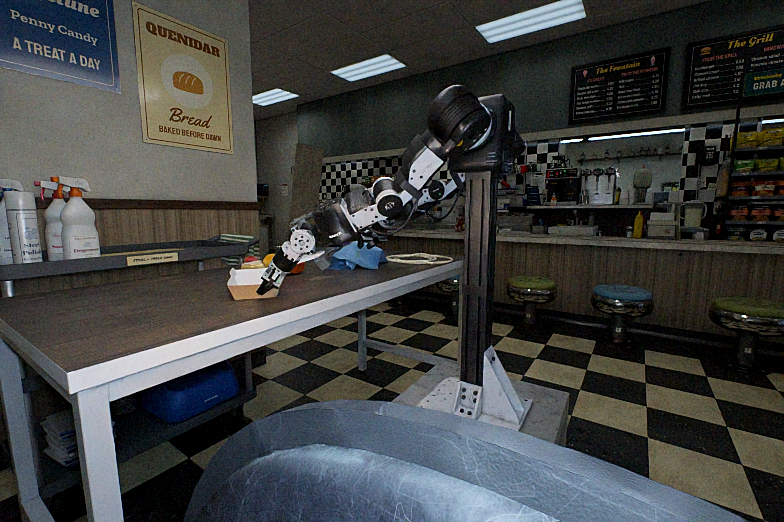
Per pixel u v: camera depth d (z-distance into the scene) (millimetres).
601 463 103
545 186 5069
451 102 670
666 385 2009
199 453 1446
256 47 4784
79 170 1469
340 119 6764
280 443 157
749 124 3816
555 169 4726
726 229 3698
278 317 778
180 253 1320
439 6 3827
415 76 5758
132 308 807
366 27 4270
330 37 4513
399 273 1265
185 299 890
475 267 856
